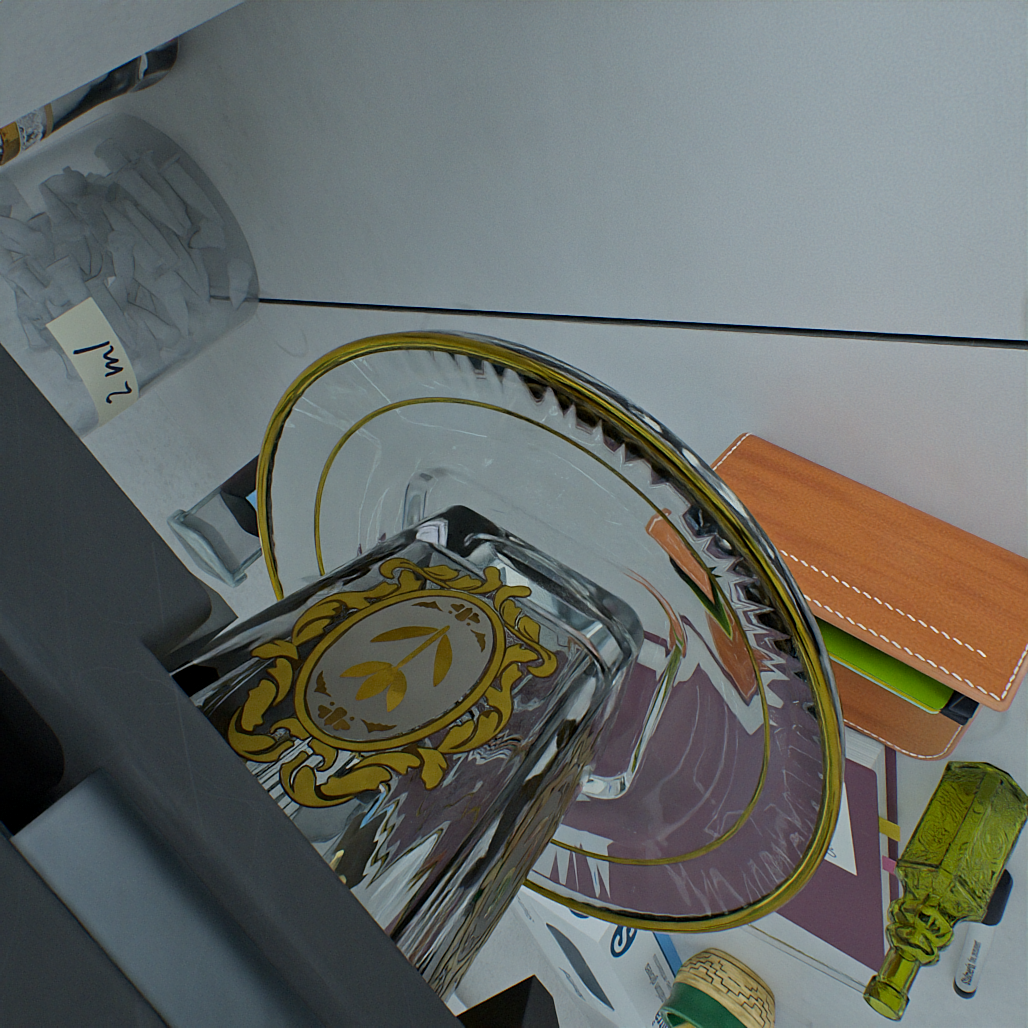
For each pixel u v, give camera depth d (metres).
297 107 0.387
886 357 0.279
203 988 0.055
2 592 0.058
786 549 0.285
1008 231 0.231
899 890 0.494
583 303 0.352
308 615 0.129
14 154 0.378
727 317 0.310
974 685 0.249
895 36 0.219
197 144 0.460
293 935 0.059
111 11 0.265
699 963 0.749
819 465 0.314
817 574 0.277
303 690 0.118
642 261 0.318
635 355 0.352
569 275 0.347
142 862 0.057
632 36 0.264
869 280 0.266
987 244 0.237
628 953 0.778
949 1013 0.554
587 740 0.138
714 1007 0.719
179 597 0.070
